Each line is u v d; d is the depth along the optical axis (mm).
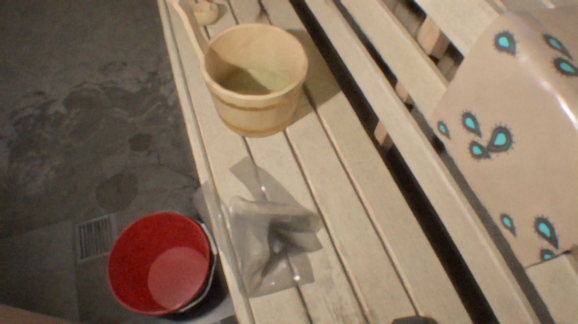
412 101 755
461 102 517
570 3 472
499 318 575
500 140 459
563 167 376
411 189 1350
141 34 1714
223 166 778
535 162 412
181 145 1376
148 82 1542
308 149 821
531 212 441
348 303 641
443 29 525
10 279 1030
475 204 1336
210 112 858
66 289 1040
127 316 1022
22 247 1094
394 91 748
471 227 595
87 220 1176
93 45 1650
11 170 1248
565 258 420
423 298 655
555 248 411
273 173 778
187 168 1322
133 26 1744
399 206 759
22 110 1406
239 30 790
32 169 1260
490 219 1305
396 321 584
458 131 545
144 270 1069
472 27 468
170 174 1302
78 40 1664
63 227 1150
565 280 422
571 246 386
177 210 1227
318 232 712
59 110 1421
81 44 1650
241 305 624
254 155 802
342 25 858
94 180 1261
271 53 848
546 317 1108
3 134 1332
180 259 1131
